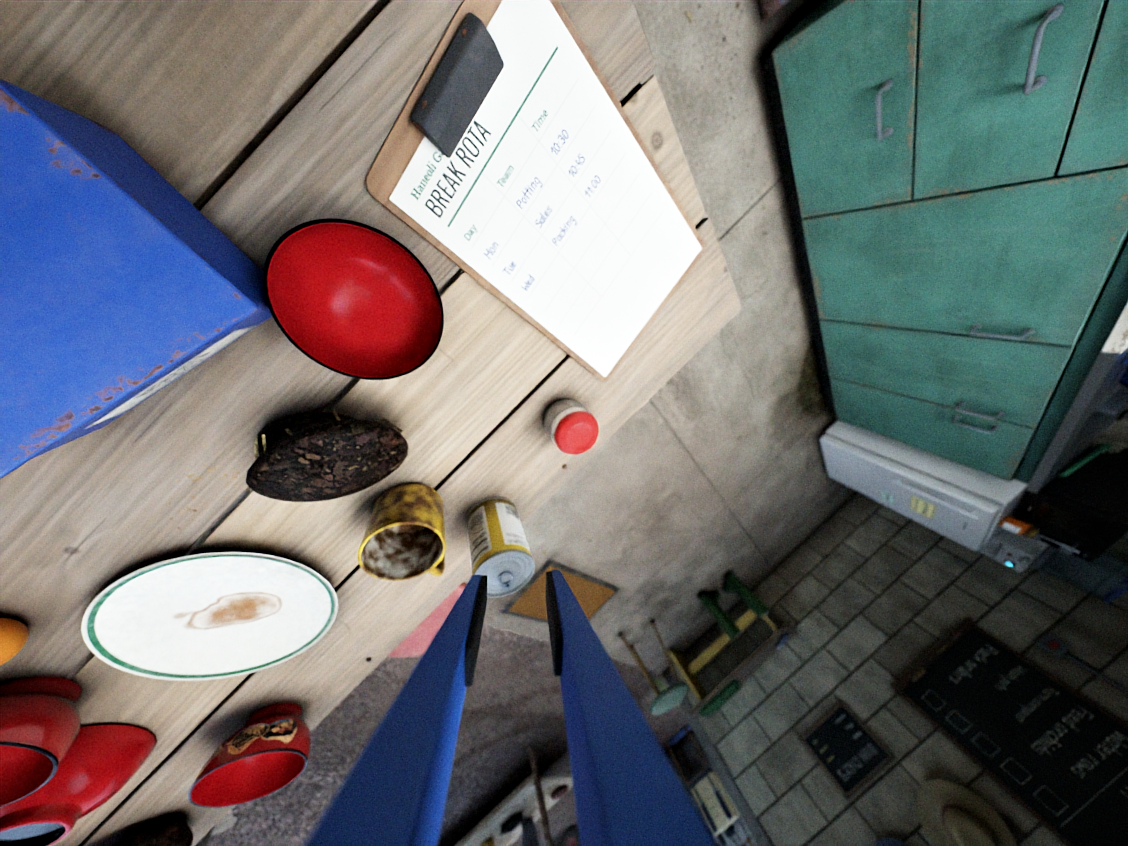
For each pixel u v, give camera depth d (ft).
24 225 0.535
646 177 1.095
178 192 0.723
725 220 3.895
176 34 0.646
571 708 0.213
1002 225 2.698
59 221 0.547
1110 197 2.209
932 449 5.135
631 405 1.536
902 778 6.177
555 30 0.847
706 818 11.461
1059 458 3.815
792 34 2.843
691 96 3.160
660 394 4.724
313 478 0.882
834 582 8.490
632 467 5.181
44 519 0.890
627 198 1.101
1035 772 5.420
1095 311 2.707
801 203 3.813
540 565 5.357
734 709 8.224
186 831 1.515
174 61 0.659
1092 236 2.389
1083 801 5.061
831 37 2.635
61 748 0.987
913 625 7.221
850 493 9.258
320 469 0.875
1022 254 2.736
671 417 5.026
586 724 0.173
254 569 1.147
